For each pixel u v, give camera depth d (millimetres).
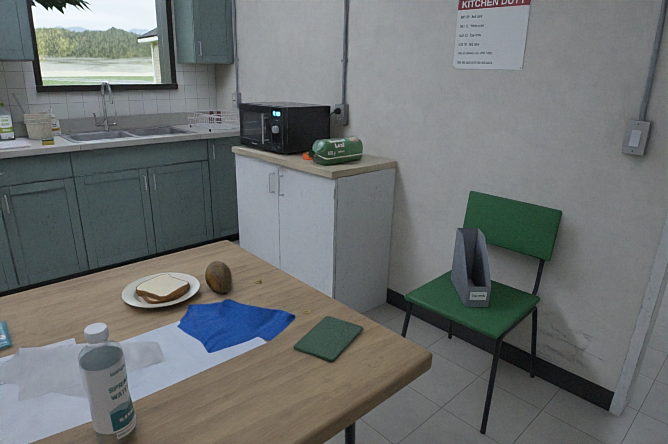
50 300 1107
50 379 814
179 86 3463
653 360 2127
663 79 1427
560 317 1875
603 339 1754
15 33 2399
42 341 935
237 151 2691
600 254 1701
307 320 1056
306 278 2455
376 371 877
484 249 1783
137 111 3291
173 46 3341
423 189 2290
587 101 1623
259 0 2993
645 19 1427
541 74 1728
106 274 1263
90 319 1028
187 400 782
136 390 801
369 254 2435
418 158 2273
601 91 1579
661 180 1494
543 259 1790
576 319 1824
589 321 1784
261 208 2659
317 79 2721
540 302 1931
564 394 1892
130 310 1075
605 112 1584
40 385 797
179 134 2984
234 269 1321
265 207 2622
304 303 1135
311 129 2525
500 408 1810
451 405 1826
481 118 1964
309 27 2677
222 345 942
